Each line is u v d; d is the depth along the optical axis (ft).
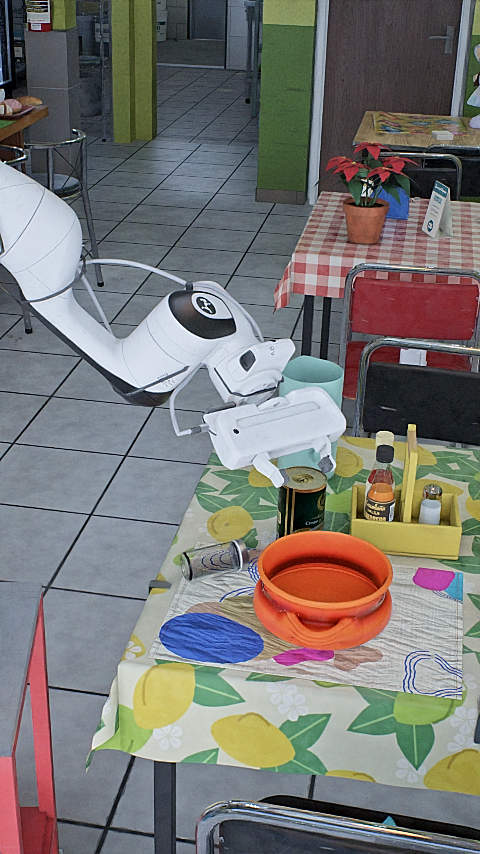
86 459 12.095
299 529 5.859
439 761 4.976
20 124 16.102
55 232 4.425
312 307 11.238
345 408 13.486
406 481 6.123
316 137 21.637
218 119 30.241
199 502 6.420
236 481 6.660
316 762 5.102
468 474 6.825
